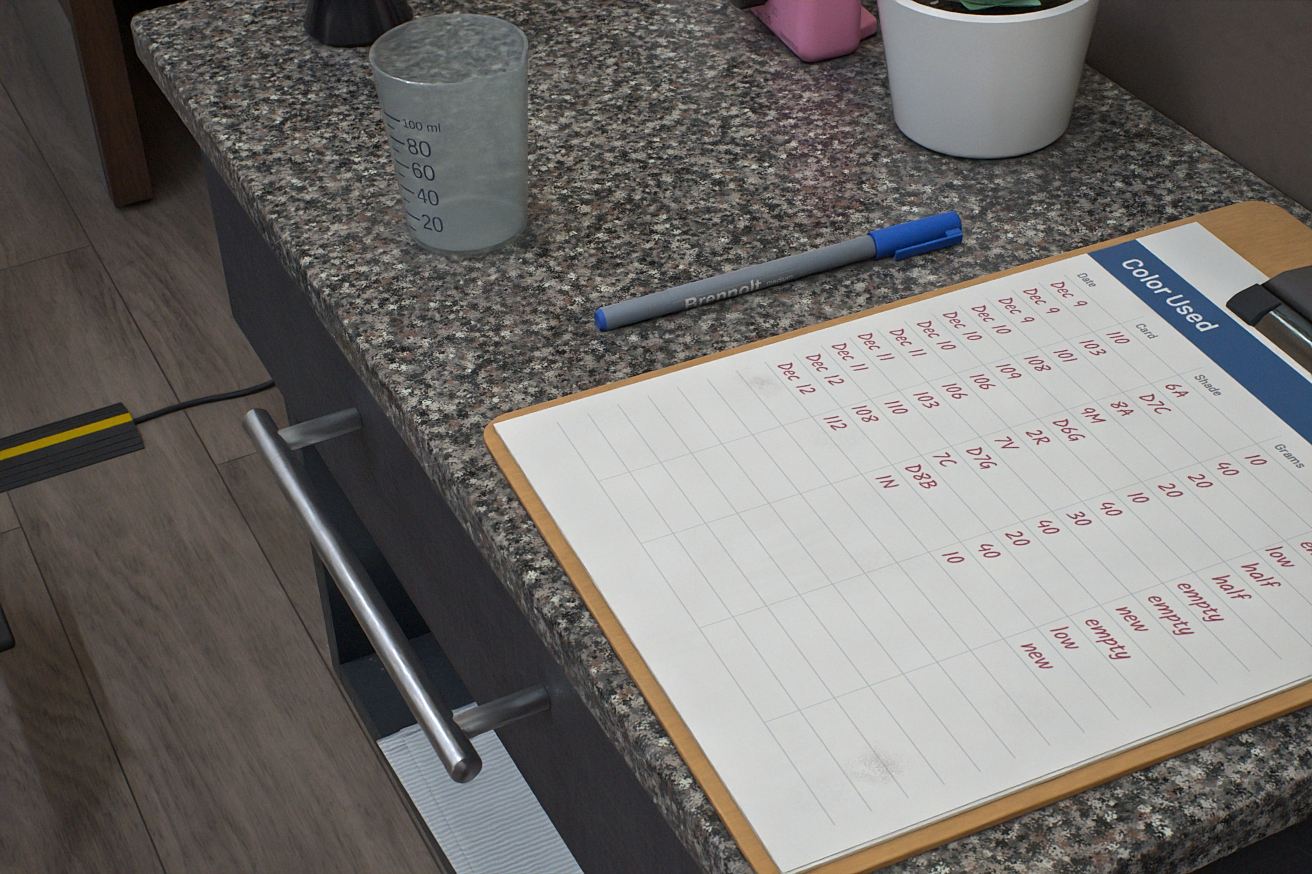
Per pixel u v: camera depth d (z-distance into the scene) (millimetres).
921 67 820
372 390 753
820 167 841
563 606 633
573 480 675
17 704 1714
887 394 707
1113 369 714
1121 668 596
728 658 605
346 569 792
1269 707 584
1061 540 642
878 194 822
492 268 789
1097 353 722
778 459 680
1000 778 564
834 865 544
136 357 2115
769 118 875
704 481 672
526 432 697
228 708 1702
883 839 549
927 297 756
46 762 1660
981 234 795
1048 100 825
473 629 809
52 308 2194
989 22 793
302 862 1566
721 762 572
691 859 643
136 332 2151
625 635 617
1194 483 662
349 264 795
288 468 844
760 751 575
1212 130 846
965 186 824
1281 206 804
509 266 789
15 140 2494
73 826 1604
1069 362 718
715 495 666
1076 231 795
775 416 699
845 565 637
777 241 797
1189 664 596
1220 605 616
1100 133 855
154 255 2272
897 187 826
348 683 1200
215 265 2250
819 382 714
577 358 739
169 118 2524
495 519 668
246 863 1567
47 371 2100
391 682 1196
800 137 861
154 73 957
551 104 892
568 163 851
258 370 2088
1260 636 605
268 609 1798
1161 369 713
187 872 1562
